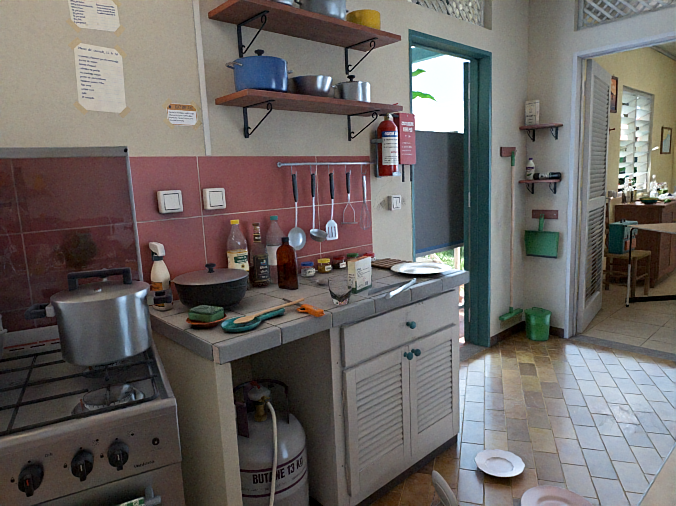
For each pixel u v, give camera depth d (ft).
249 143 6.466
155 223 5.642
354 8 7.575
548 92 11.361
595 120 11.916
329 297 5.735
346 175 7.467
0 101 4.552
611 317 13.324
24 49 4.647
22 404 3.211
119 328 3.848
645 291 15.401
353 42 7.224
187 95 5.813
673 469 2.634
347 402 5.530
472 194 11.203
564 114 11.162
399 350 6.118
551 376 9.715
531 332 11.801
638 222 16.265
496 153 10.974
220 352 4.203
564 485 6.362
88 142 5.105
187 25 5.740
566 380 9.501
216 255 6.230
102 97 5.158
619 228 14.672
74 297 3.759
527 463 6.874
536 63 11.475
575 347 11.222
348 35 6.857
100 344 3.787
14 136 4.651
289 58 6.799
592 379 9.495
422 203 11.016
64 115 4.929
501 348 11.366
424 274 6.599
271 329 4.599
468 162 11.163
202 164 5.988
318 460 5.858
